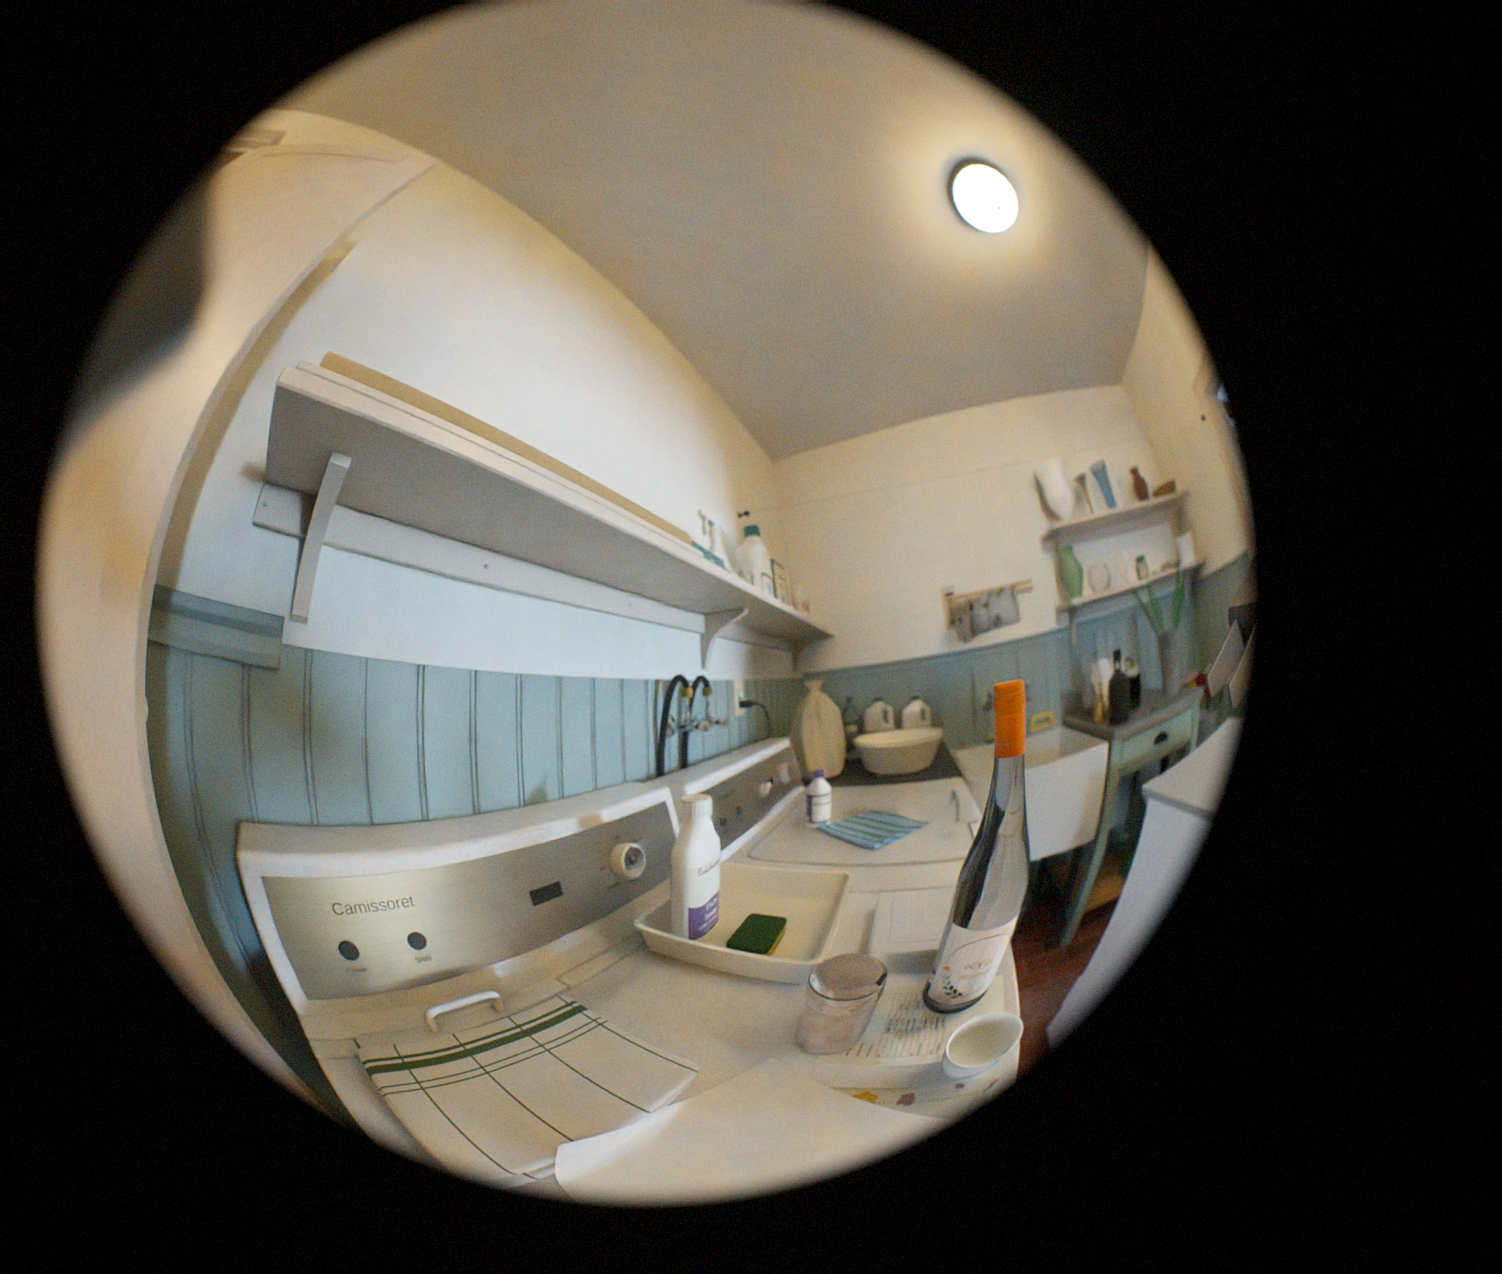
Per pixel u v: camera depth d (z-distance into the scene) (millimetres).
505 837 386
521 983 259
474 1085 76
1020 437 1230
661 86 326
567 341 810
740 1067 131
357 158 159
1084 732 718
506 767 520
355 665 375
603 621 758
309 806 279
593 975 294
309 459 275
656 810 604
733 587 800
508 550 561
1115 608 806
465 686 498
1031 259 468
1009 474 1278
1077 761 568
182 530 193
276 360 284
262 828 202
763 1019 195
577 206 731
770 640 1488
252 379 257
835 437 1880
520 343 682
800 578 1694
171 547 179
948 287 809
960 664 1353
